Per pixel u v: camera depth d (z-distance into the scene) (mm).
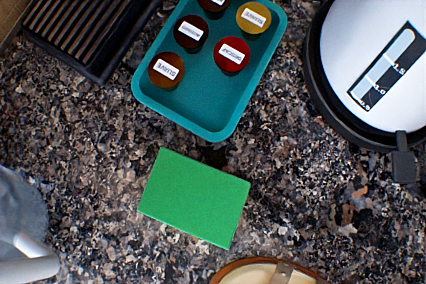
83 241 343
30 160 361
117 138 365
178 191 320
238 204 317
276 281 300
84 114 371
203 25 354
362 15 255
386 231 340
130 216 348
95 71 352
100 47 340
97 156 361
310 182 352
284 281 299
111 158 360
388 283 329
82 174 357
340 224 343
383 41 243
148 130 366
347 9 278
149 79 369
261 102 370
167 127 366
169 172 324
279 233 342
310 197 349
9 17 393
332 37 312
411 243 337
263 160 358
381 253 336
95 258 340
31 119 371
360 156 357
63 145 364
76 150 363
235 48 348
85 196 353
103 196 352
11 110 374
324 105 346
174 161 326
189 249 341
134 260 339
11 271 189
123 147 362
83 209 350
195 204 318
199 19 356
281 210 347
